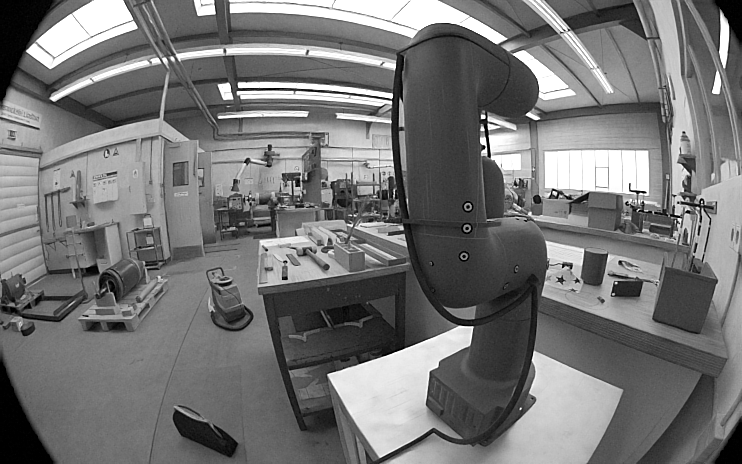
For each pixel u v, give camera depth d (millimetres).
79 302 1332
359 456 411
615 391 230
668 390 193
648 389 247
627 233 1213
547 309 510
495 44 178
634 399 273
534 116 6853
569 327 485
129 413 584
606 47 2520
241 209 6093
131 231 2748
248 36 3059
